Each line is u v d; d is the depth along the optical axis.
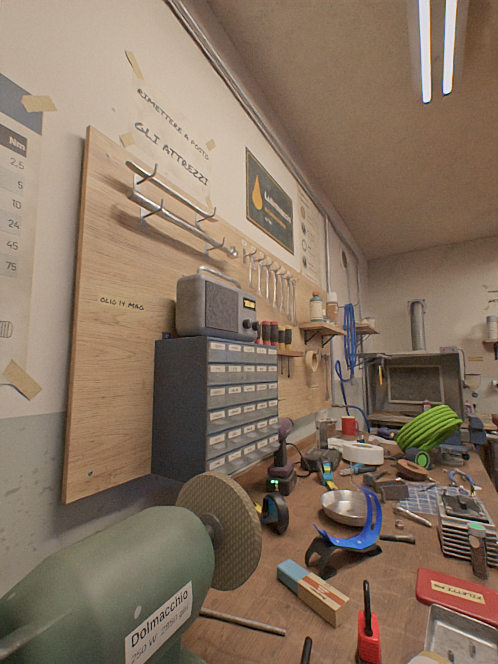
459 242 2.861
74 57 0.582
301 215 1.606
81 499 0.537
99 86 0.624
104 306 0.569
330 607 0.432
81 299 0.533
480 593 0.474
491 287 2.693
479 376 2.680
